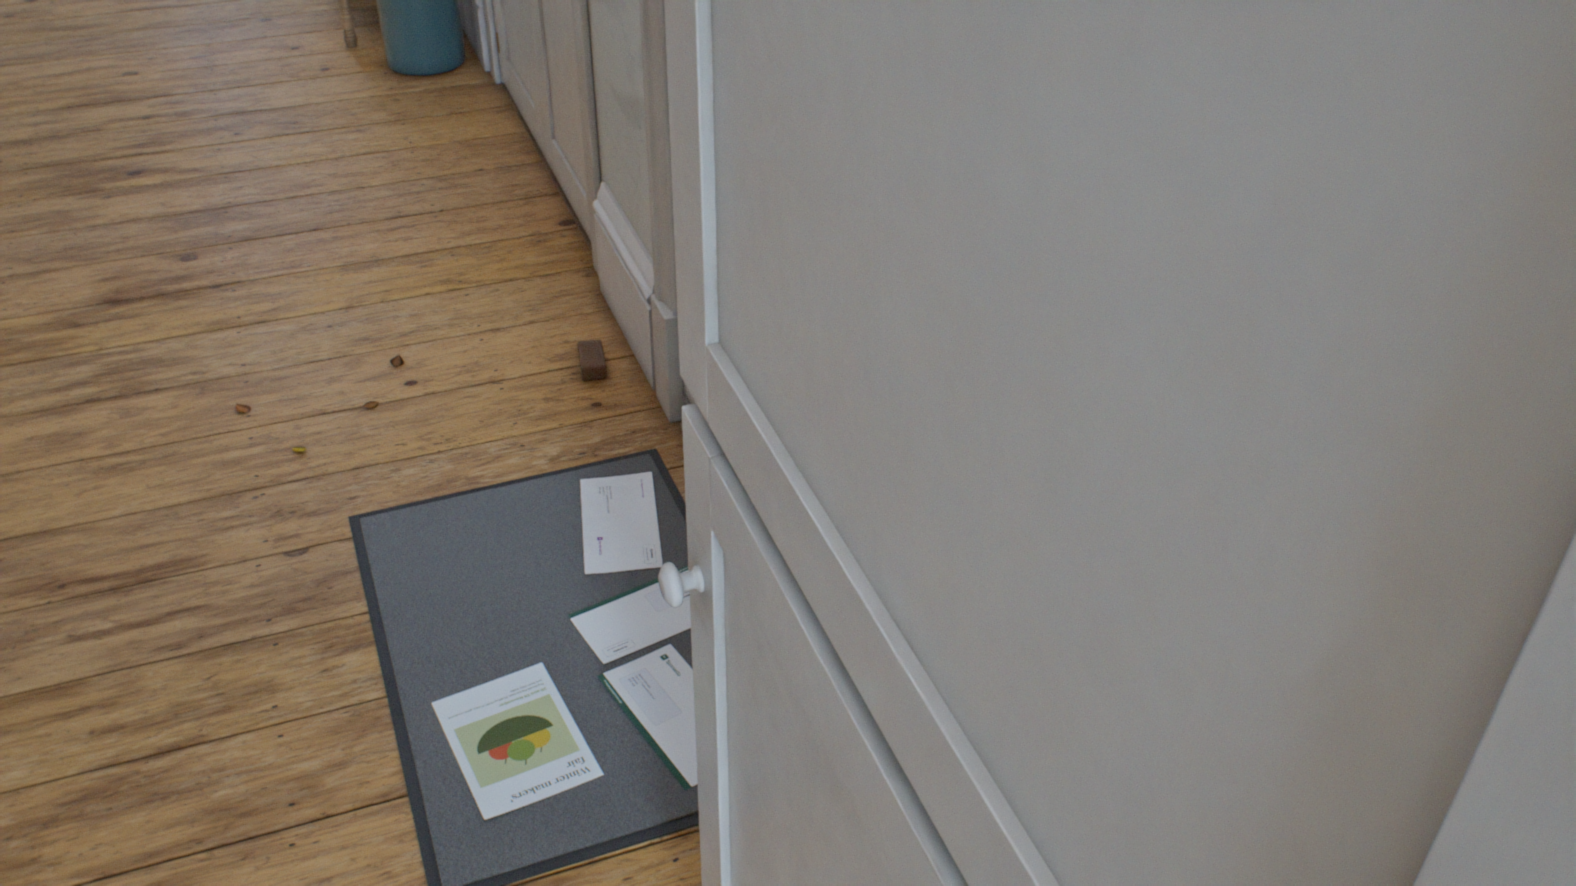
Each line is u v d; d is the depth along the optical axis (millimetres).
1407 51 271
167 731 1700
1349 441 310
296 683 1767
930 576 569
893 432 576
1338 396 311
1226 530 363
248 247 2711
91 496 2073
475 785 1626
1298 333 319
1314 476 324
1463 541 284
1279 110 310
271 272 2631
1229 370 347
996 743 539
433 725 1704
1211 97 332
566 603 1884
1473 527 280
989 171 448
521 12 2995
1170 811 421
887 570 617
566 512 2043
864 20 518
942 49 462
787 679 821
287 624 1854
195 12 3805
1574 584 249
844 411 628
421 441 2194
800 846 874
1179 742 407
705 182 751
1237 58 320
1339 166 296
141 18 3762
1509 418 266
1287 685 351
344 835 1576
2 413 2245
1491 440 271
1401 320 288
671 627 1846
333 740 1691
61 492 2080
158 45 3597
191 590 1907
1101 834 468
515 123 3212
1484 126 258
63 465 2134
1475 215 264
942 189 484
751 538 803
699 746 1089
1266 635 355
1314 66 297
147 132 3150
